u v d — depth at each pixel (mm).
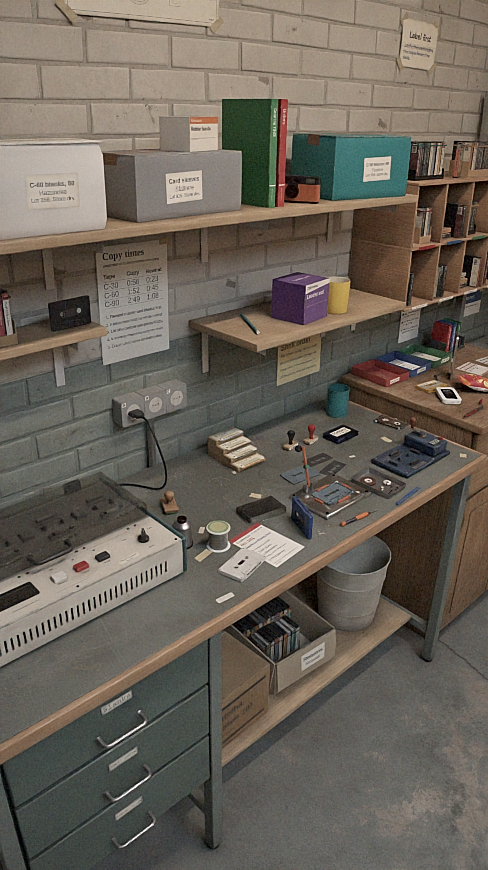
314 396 2340
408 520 2336
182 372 1878
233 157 1451
